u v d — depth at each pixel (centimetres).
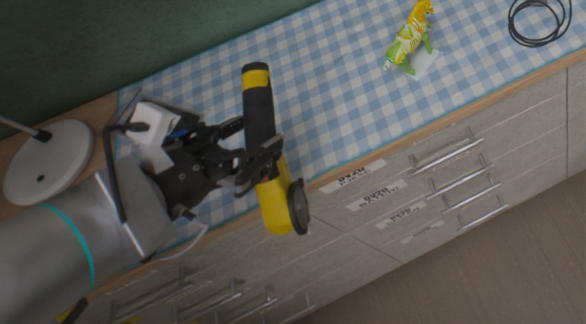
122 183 46.2
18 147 98.0
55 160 92.3
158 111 49.7
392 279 158.5
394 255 141.8
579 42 92.0
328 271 127.3
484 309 149.5
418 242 142.4
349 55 98.5
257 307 112.9
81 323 89.8
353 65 96.9
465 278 155.3
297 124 91.1
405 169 100.4
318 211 97.6
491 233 162.0
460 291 153.4
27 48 87.5
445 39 97.2
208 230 81.8
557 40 93.0
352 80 94.9
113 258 45.2
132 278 81.2
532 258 155.7
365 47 99.1
